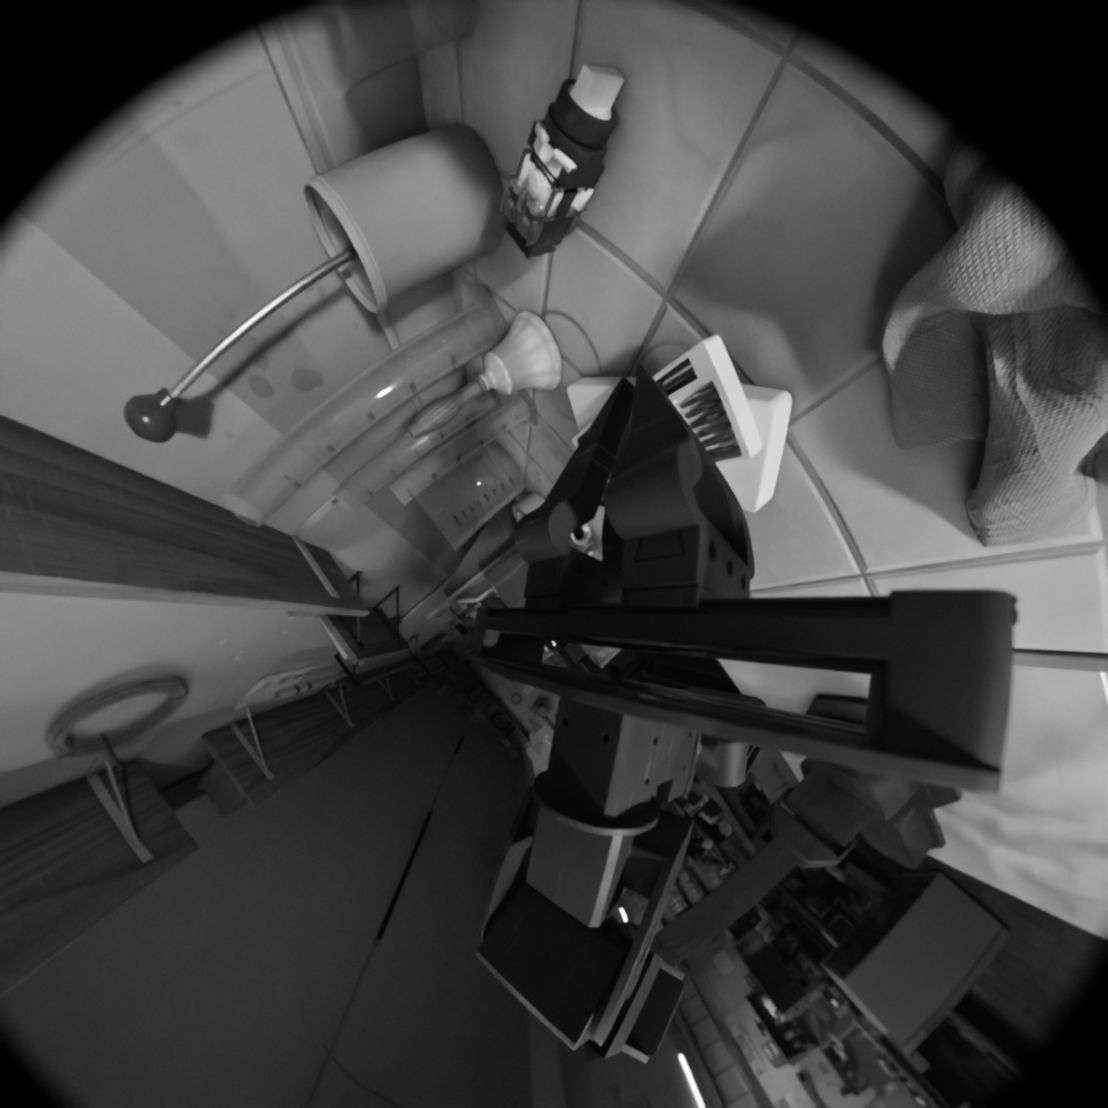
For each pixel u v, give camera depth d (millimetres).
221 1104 295
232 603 252
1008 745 127
